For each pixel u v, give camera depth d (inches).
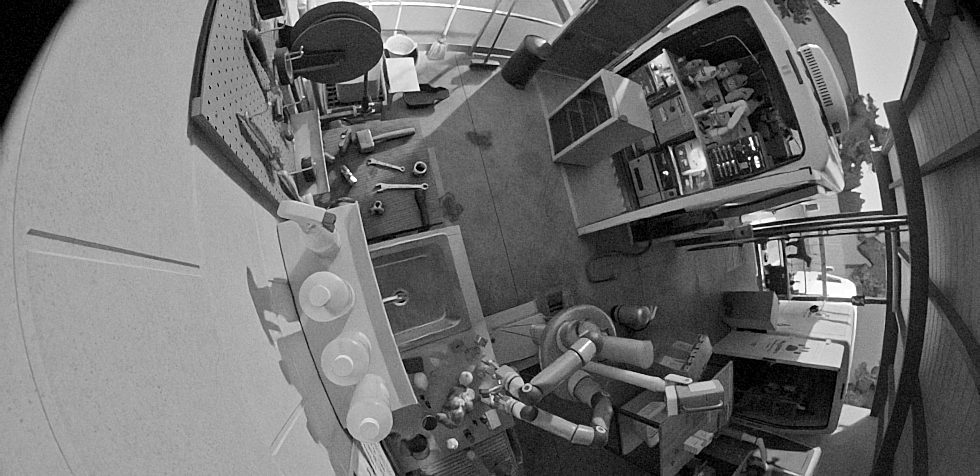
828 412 134.13
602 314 62.25
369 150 41.24
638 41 73.30
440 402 50.01
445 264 49.41
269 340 14.18
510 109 88.30
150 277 4.86
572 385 57.73
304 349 20.85
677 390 34.54
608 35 70.87
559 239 100.46
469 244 85.87
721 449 148.45
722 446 150.47
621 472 125.89
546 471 104.78
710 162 83.33
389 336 25.36
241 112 10.89
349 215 22.86
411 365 46.17
